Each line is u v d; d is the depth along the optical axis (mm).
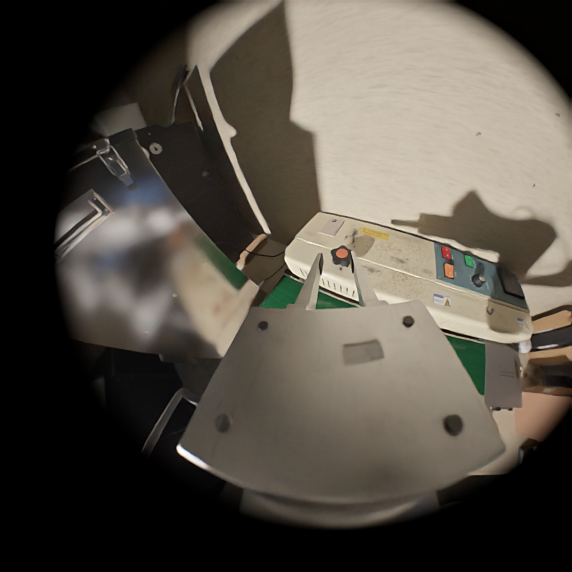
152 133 123
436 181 212
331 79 137
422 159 196
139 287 103
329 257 291
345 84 139
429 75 84
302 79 145
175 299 170
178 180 251
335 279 258
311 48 93
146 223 105
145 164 76
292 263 295
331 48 90
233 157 379
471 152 138
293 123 231
